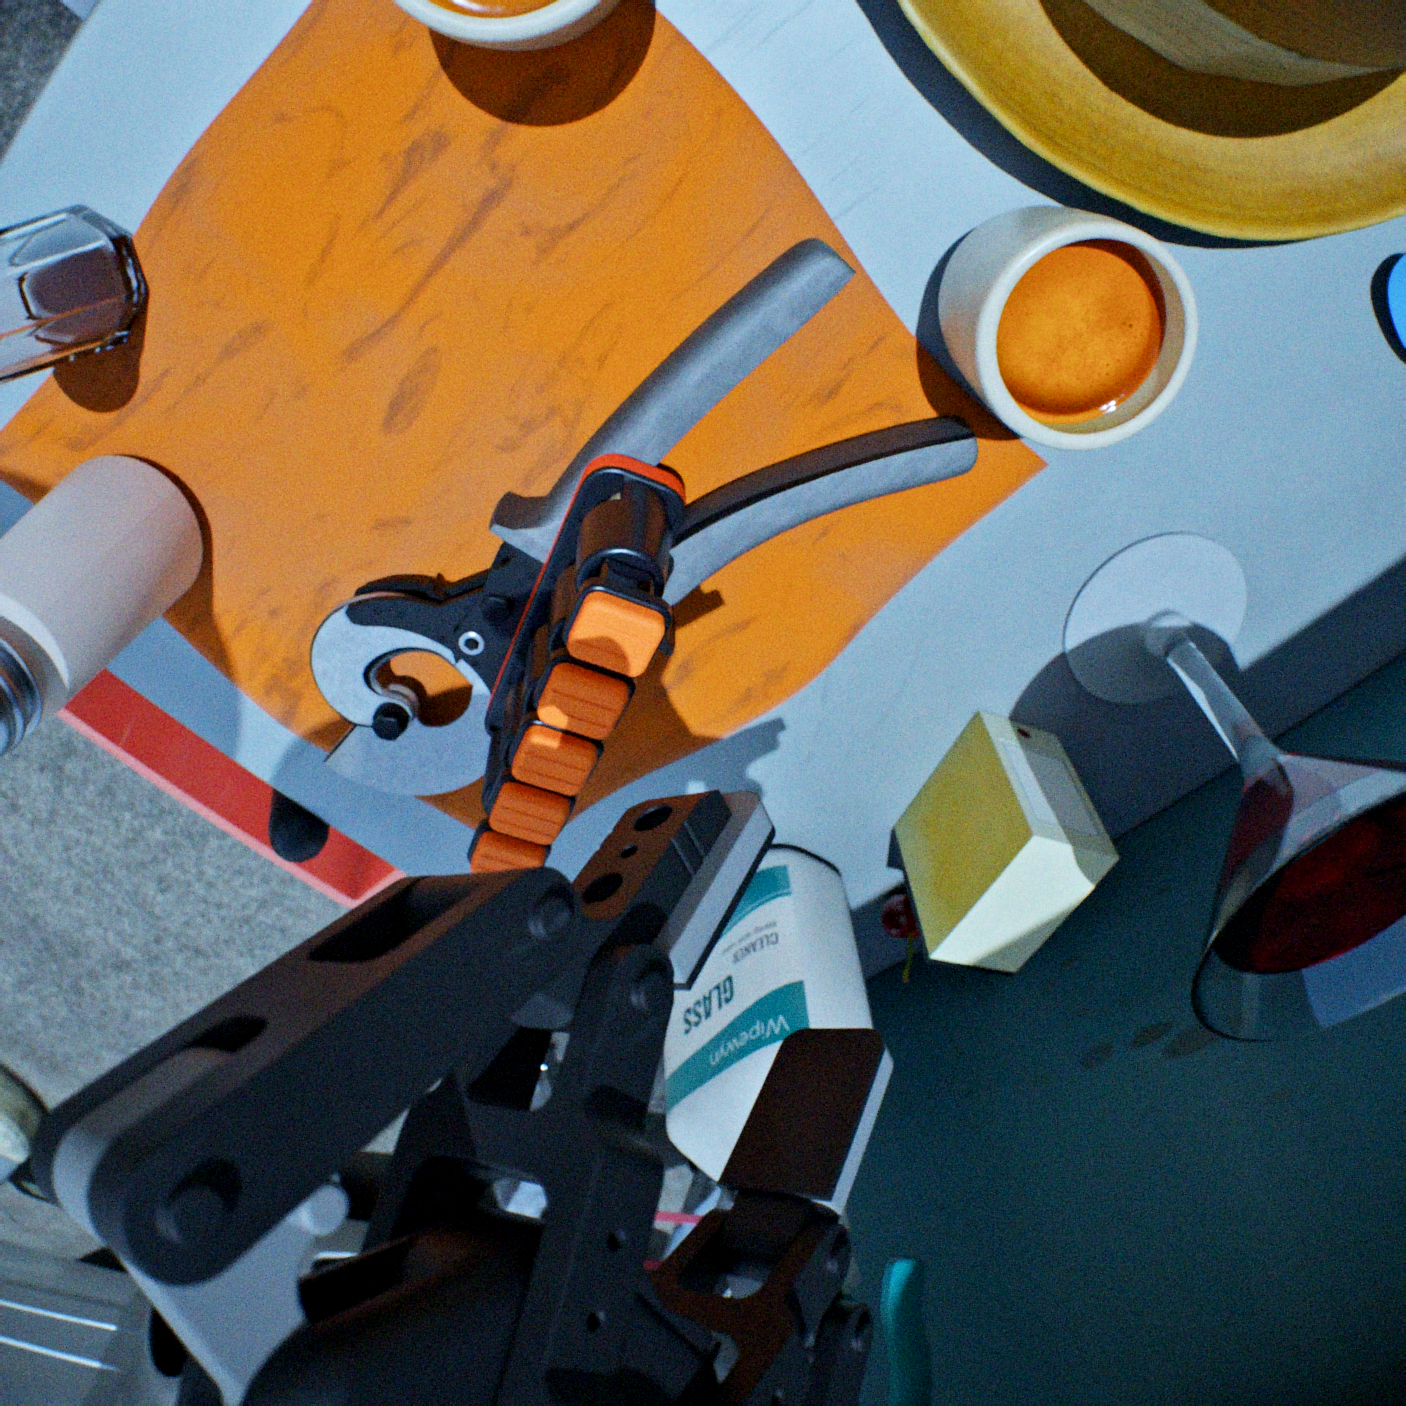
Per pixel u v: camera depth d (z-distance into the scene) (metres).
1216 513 0.295
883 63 0.208
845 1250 0.132
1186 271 0.244
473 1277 0.081
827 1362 0.127
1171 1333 0.244
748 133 0.218
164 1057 0.073
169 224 0.218
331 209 0.222
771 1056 0.299
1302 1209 0.242
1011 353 0.217
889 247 0.240
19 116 0.870
